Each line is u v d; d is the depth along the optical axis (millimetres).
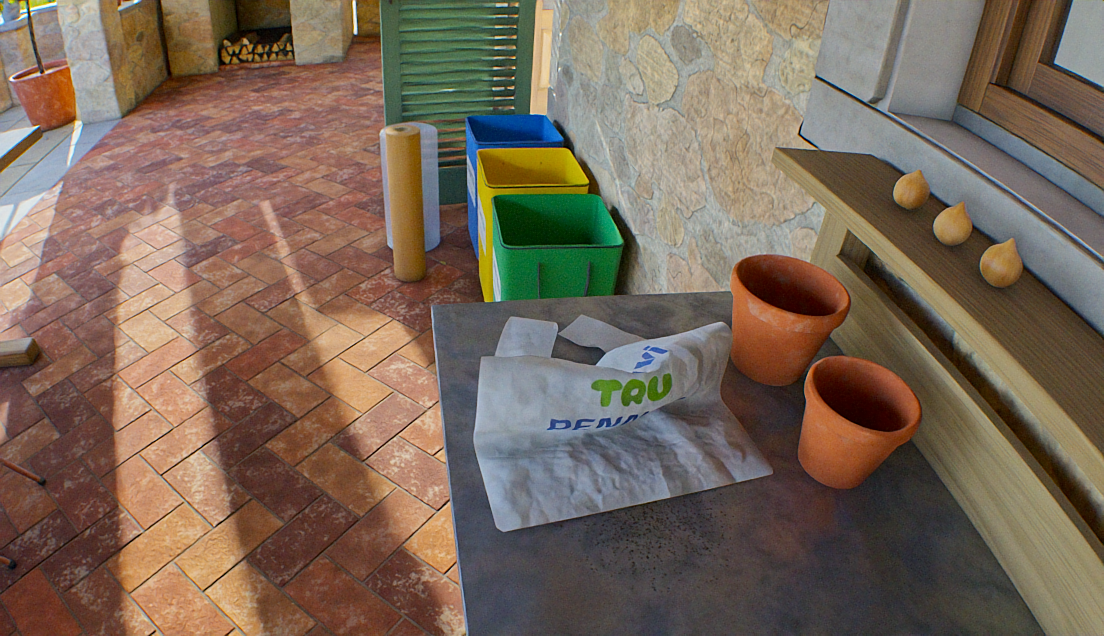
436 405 1983
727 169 1240
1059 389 414
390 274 2558
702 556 560
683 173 1448
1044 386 416
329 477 1737
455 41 2539
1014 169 682
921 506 610
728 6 1137
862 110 817
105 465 1699
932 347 659
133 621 1341
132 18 4236
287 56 5272
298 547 1553
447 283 2523
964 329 491
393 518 1645
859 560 558
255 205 3021
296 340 2199
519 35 2591
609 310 851
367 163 3455
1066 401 403
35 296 2355
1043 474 512
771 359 715
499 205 1985
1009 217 595
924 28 728
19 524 1502
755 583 538
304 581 1480
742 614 514
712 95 1258
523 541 565
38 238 2748
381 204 3051
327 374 2068
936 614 511
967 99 782
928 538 578
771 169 1079
